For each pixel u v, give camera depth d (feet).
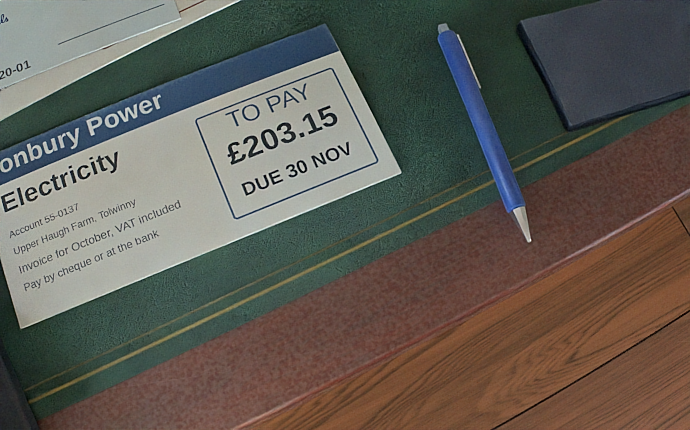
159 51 1.394
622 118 1.378
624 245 3.946
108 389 1.178
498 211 1.306
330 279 1.254
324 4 1.440
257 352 1.209
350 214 1.295
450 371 3.691
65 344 1.199
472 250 1.280
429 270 1.266
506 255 1.279
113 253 1.252
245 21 1.422
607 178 1.335
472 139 1.351
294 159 1.321
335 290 1.249
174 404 1.175
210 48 1.399
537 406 3.641
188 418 1.168
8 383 1.123
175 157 1.316
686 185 1.337
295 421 3.583
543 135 1.359
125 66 1.381
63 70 1.370
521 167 1.335
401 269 1.265
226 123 1.341
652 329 3.790
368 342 1.221
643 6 1.438
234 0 1.433
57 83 1.361
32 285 1.227
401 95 1.377
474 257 1.276
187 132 1.333
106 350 1.199
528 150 1.347
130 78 1.372
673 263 3.920
